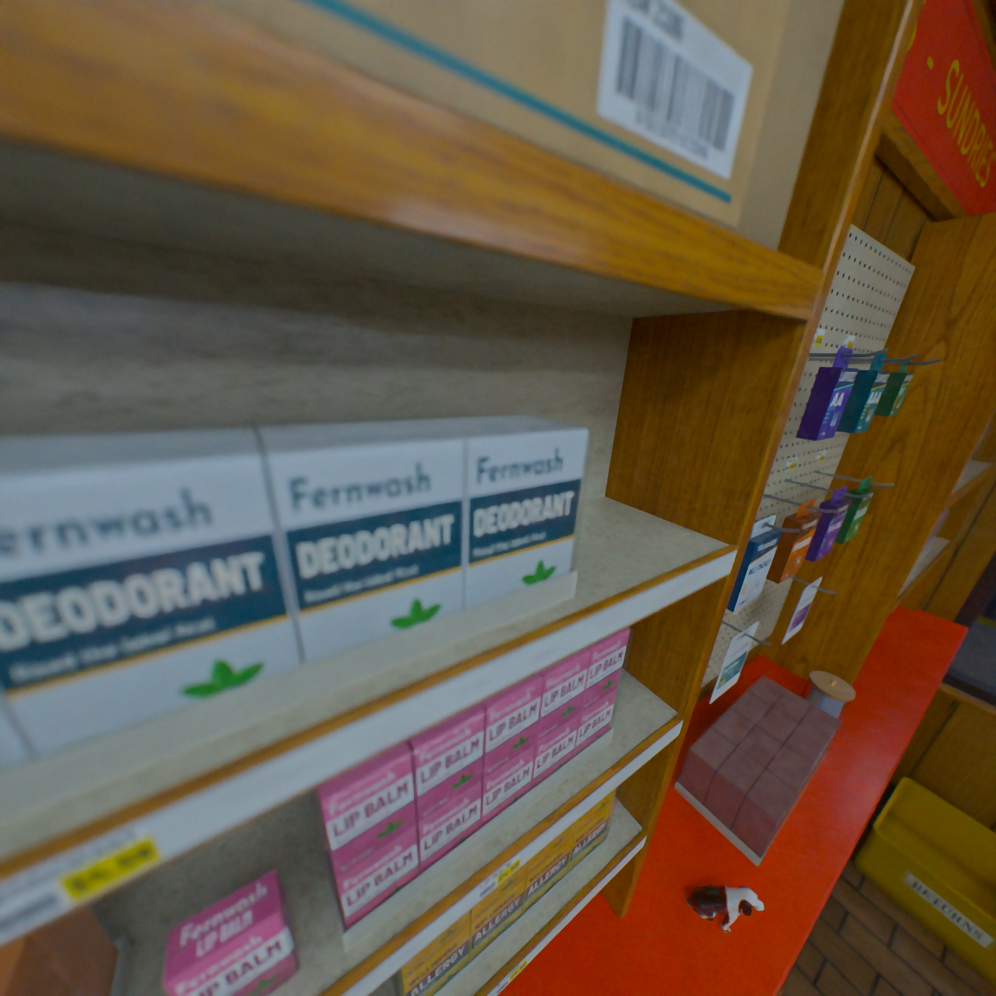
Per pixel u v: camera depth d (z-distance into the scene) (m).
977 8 0.535
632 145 0.162
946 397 0.771
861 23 0.232
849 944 1.208
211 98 0.085
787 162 0.220
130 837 0.129
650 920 0.593
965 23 0.530
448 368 0.303
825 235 0.262
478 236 0.127
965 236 0.718
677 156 0.177
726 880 0.643
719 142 0.187
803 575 1.033
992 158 0.769
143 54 0.078
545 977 0.534
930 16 0.476
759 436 0.316
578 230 0.147
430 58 0.116
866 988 1.122
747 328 0.310
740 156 0.198
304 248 0.187
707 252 0.191
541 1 0.126
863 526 0.912
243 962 0.209
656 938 0.574
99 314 0.191
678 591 0.305
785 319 0.288
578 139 0.149
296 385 0.249
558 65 0.136
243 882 0.279
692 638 0.401
